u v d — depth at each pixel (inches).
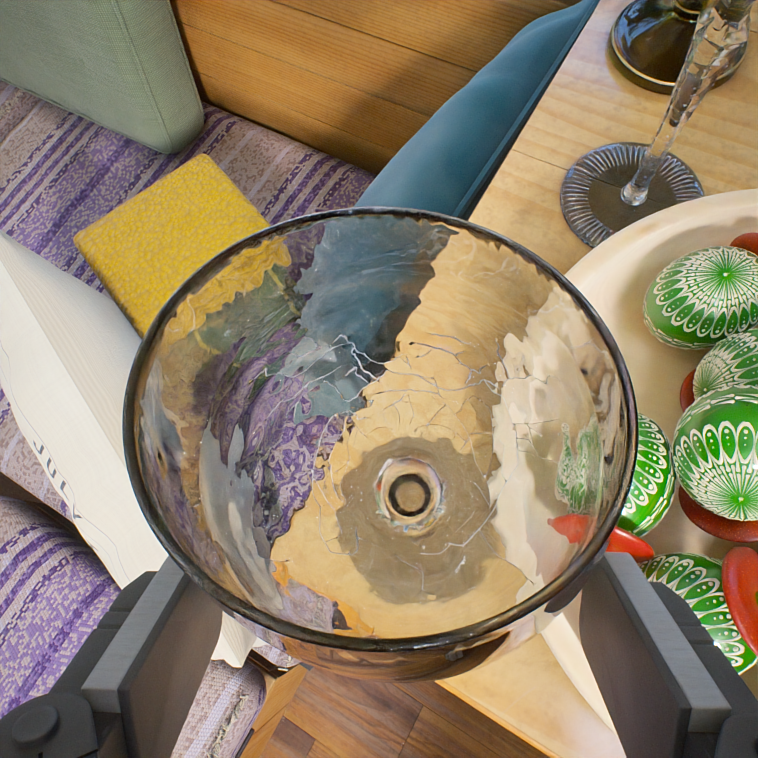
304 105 35.42
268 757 41.20
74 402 20.79
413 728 40.95
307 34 29.87
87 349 21.75
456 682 10.08
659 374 11.11
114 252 26.18
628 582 3.83
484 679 10.05
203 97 40.98
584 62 14.44
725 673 3.29
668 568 8.40
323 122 36.00
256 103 38.05
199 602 4.08
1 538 29.78
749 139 13.22
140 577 4.17
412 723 41.06
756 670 9.30
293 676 35.54
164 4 30.33
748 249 10.50
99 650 3.49
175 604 3.65
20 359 21.46
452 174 17.38
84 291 23.66
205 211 26.64
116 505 19.48
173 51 32.15
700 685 3.02
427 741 40.59
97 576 29.22
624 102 13.91
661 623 3.46
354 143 36.14
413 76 28.52
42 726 2.69
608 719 8.02
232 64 35.65
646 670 3.27
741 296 9.65
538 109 14.08
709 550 10.04
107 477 19.79
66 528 34.20
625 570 3.96
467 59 25.88
